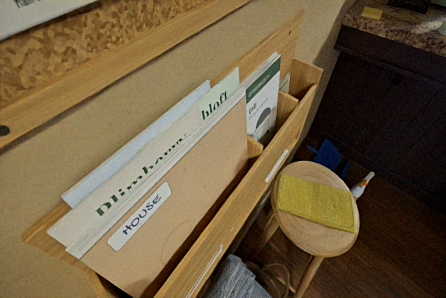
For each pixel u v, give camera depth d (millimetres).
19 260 195
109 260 230
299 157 1610
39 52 136
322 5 603
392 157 1381
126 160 222
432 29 797
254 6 327
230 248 1108
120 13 166
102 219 209
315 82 546
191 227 350
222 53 313
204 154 308
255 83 389
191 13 215
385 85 1197
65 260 226
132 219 237
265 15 367
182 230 331
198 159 300
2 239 175
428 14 878
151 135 237
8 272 191
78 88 158
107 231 215
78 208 189
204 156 310
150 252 284
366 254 1203
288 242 1244
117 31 170
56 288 246
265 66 412
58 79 147
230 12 264
